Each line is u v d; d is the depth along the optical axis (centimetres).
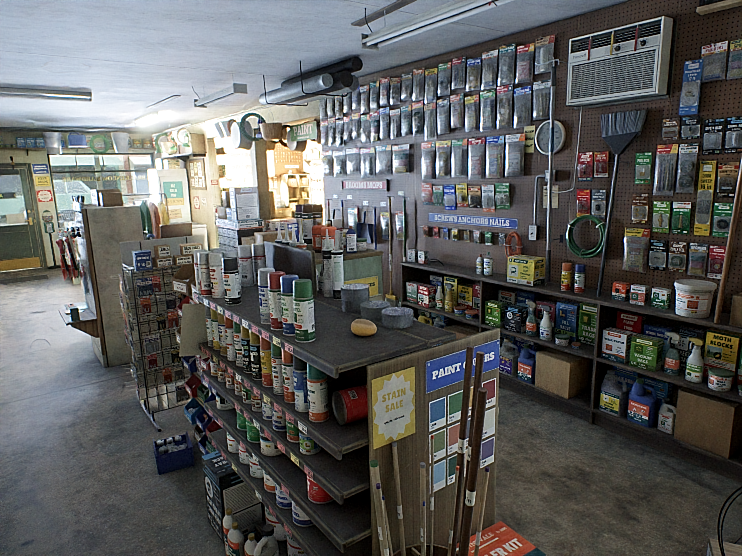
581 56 345.3
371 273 319.9
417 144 507.1
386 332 178.8
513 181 420.6
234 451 246.5
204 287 239.4
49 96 596.1
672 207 325.0
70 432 373.6
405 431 166.6
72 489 304.7
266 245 265.6
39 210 1068.8
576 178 375.2
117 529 268.8
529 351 407.0
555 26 371.3
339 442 157.6
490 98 427.3
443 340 172.4
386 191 557.6
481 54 428.2
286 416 180.3
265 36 391.1
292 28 371.6
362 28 376.7
